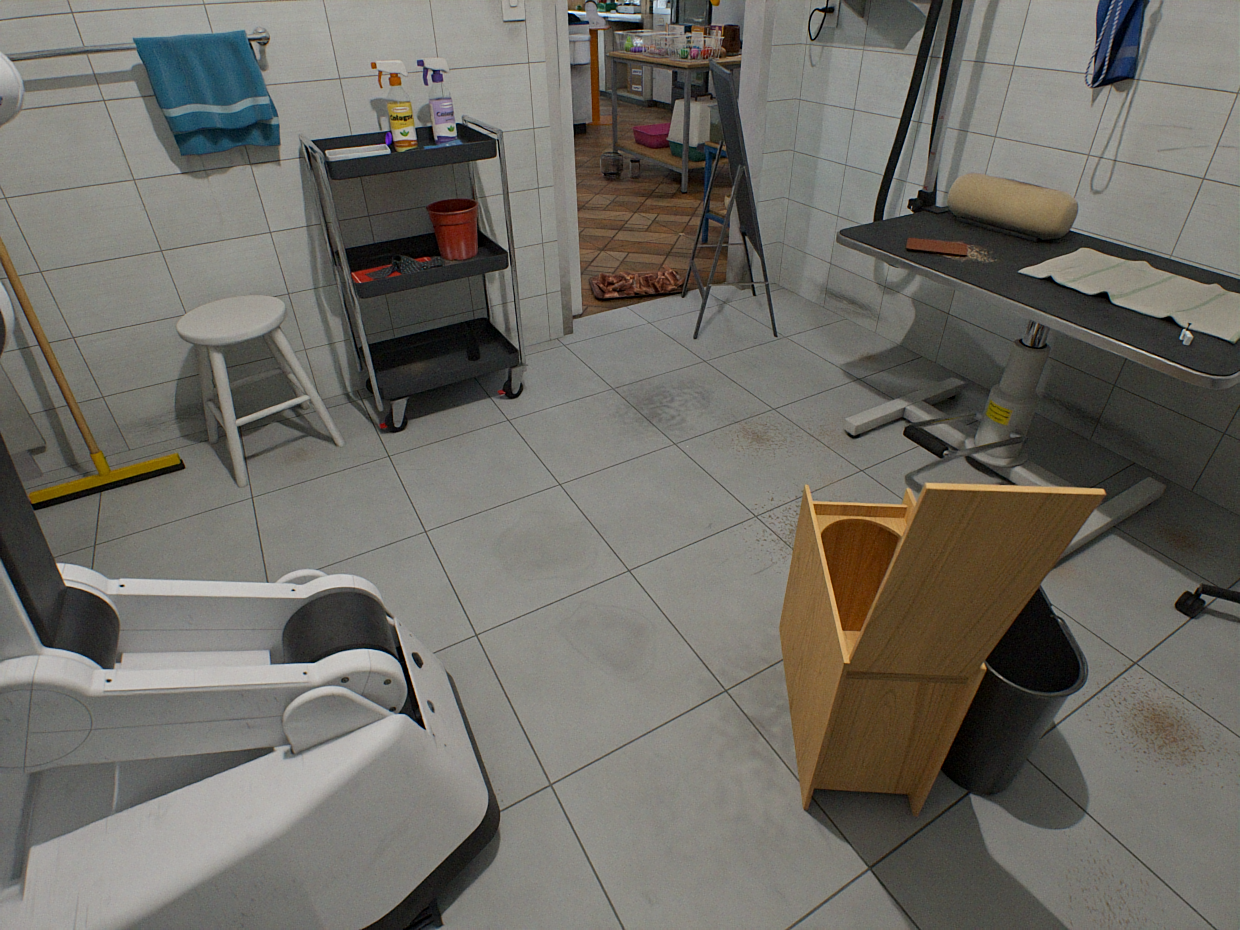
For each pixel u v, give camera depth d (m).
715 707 1.373
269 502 1.936
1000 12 1.981
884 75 2.385
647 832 1.172
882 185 2.322
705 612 1.580
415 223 2.272
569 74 2.424
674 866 1.125
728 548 1.754
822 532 1.273
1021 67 1.976
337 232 1.826
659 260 3.506
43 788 0.937
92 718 0.765
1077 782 1.225
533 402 2.366
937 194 2.342
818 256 2.927
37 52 1.555
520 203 2.420
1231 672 1.406
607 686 1.419
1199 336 1.342
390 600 1.624
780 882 1.101
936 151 1.996
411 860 0.982
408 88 2.064
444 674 1.294
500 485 1.986
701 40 4.554
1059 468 2.005
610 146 5.861
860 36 2.422
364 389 2.462
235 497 1.957
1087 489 0.692
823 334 2.769
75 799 0.924
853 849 1.141
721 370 2.532
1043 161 2.001
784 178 2.955
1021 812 1.183
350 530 1.833
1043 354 1.765
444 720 1.117
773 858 1.132
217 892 0.795
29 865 0.777
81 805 0.917
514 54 2.167
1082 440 2.122
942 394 2.277
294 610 1.017
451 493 1.959
